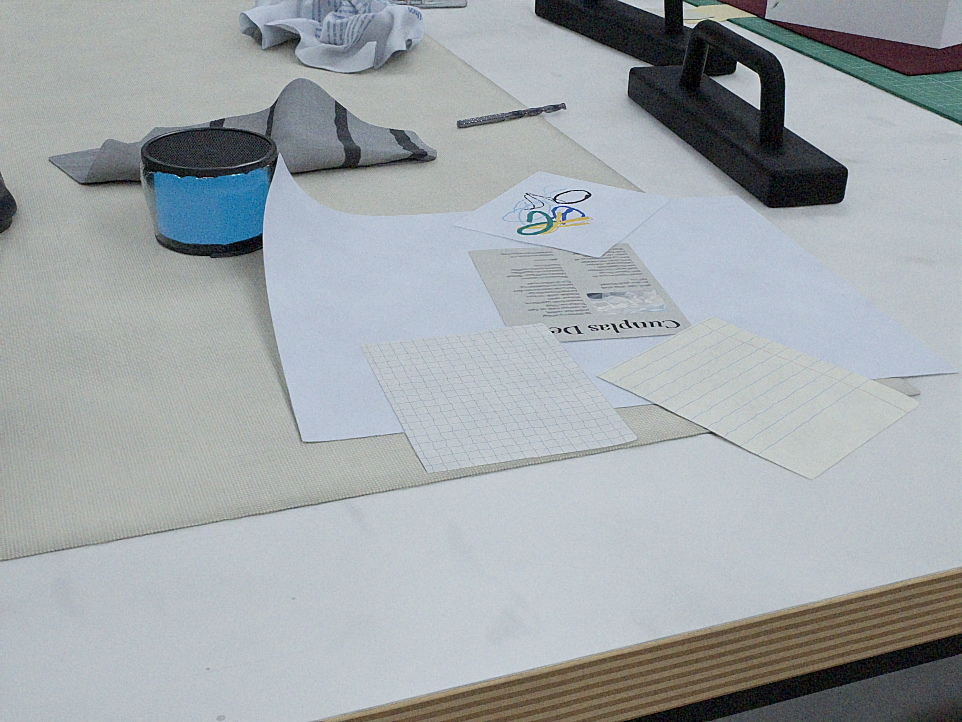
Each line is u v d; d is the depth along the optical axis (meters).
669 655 0.395
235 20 1.053
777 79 0.740
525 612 0.400
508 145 0.795
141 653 0.377
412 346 0.550
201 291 0.593
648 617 0.400
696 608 0.404
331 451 0.475
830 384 0.533
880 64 0.993
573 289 0.607
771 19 1.111
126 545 0.423
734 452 0.488
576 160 0.775
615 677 0.390
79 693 0.361
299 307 0.572
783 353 0.556
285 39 0.988
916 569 0.426
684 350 0.555
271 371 0.528
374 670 0.374
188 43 0.984
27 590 0.400
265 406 0.503
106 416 0.492
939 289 0.629
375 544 0.428
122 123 0.806
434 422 0.494
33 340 0.545
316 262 0.616
